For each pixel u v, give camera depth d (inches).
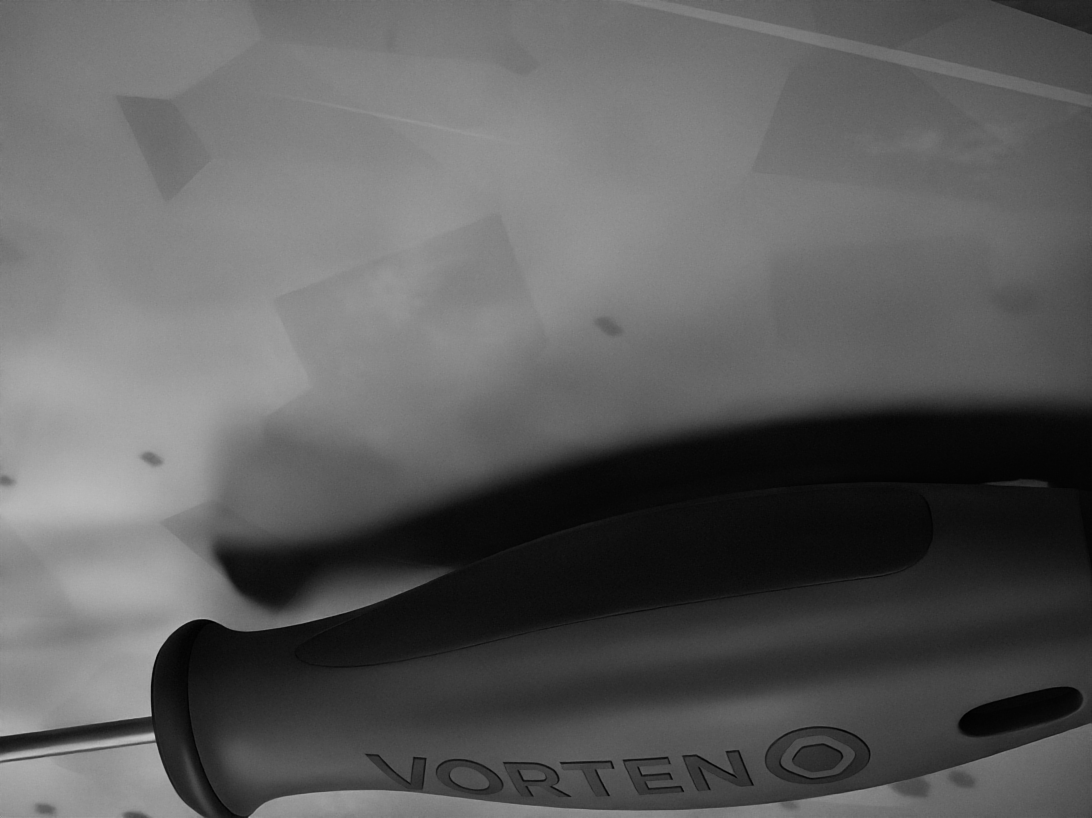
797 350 8.06
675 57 7.28
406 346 8.10
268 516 8.66
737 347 8.06
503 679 7.99
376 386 8.22
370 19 7.22
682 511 8.10
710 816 9.75
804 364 8.10
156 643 9.14
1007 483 8.45
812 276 7.84
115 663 9.22
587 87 7.37
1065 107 7.36
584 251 7.80
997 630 7.72
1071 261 7.77
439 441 8.39
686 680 7.81
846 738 7.82
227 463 8.49
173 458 8.48
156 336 8.10
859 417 8.25
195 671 8.37
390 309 7.99
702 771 7.95
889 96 7.36
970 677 7.72
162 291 7.96
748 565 7.83
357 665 8.23
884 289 7.87
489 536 8.70
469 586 8.18
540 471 8.47
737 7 7.16
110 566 8.86
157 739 8.34
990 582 7.72
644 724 7.86
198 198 7.70
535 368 8.15
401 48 7.29
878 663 7.72
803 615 7.74
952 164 7.52
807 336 8.02
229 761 8.33
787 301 7.92
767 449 8.37
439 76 7.36
